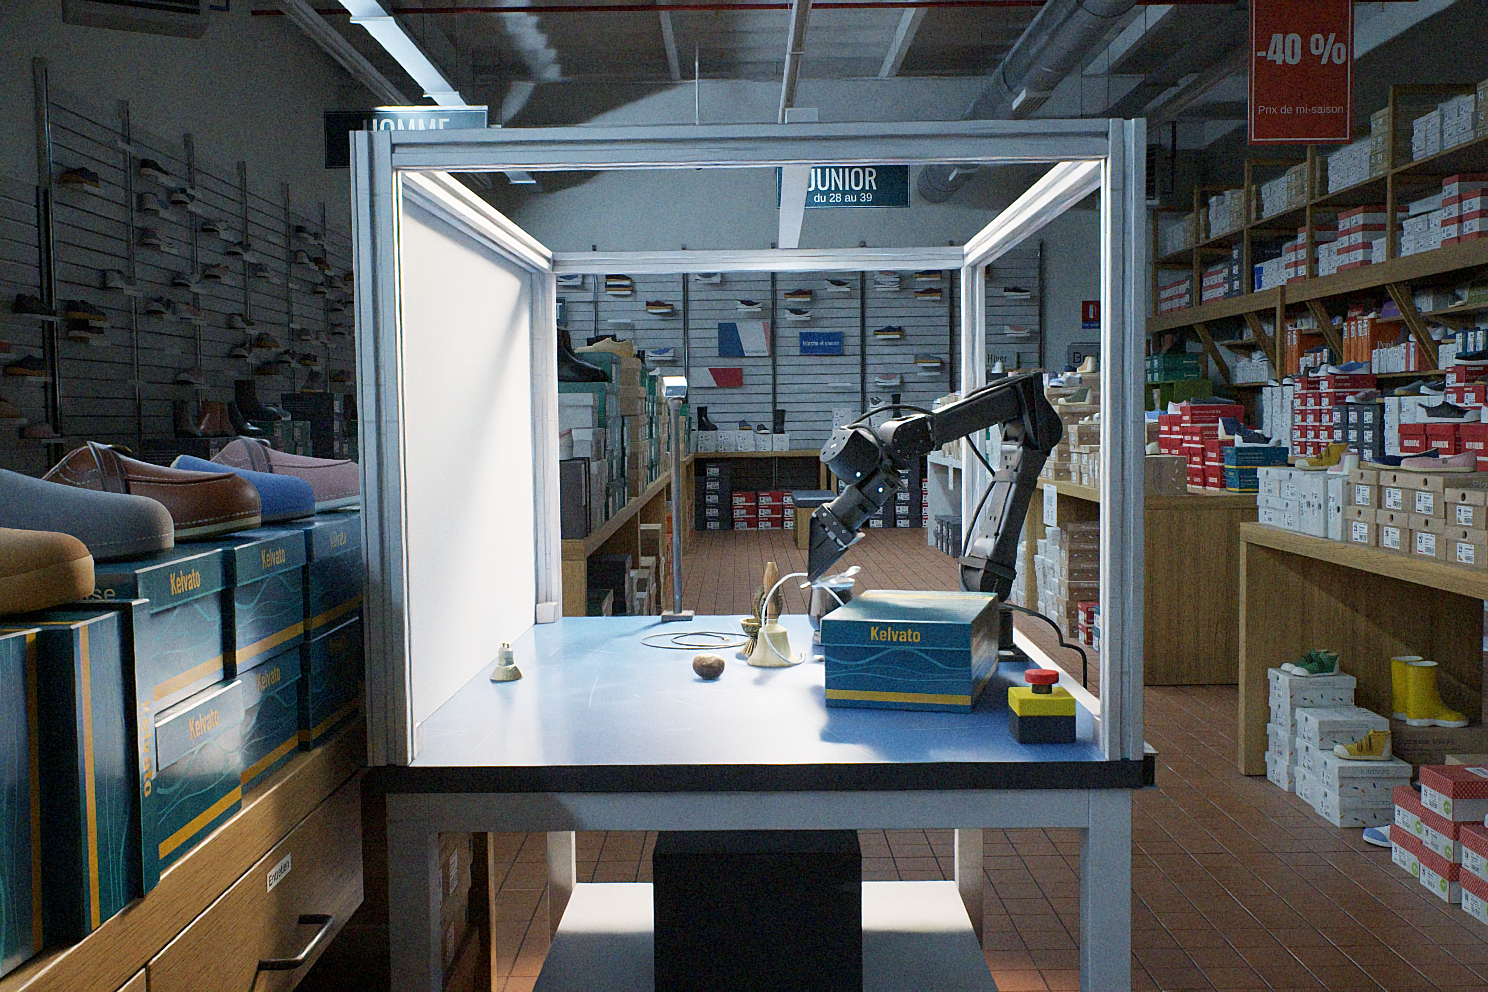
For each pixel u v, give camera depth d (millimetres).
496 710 1873
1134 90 10462
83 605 1029
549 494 2695
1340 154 10489
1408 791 3516
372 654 1569
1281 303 11180
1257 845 3721
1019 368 14547
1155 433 7132
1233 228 12784
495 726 1776
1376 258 9902
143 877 1042
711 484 14316
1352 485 3723
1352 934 3083
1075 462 6970
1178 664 5903
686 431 12650
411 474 1761
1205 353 14853
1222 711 5387
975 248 2568
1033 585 7987
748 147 1528
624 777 1572
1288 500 4135
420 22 10642
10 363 6738
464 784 1576
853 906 2204
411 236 1774
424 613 1819
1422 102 10161
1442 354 9387
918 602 2009
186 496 1333
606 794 1584
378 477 1558
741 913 2208
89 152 7589
